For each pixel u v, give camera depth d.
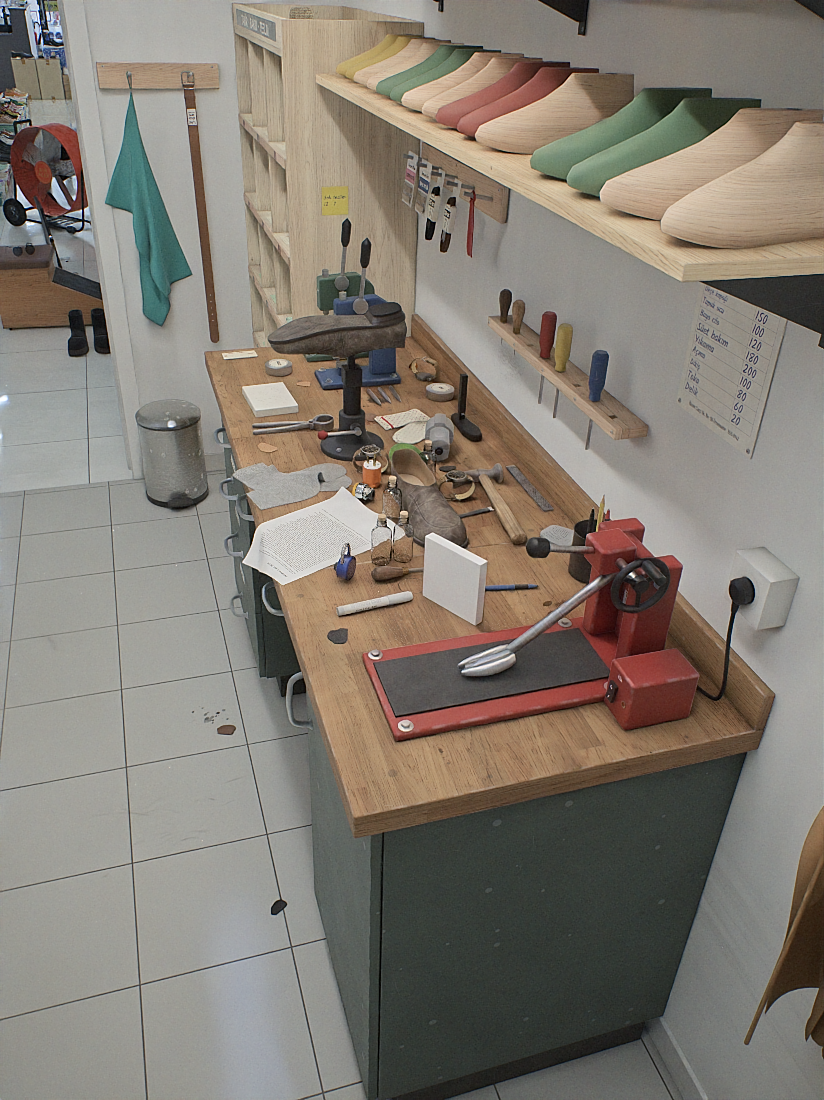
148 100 3.155
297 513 1.902
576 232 1.775
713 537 1.474
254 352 2.662
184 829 2.329
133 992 1.959
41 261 5.163
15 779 2.450
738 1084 1.624
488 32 2.041
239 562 2.833
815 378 1.205
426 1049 1.651
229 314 3.628
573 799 1.389
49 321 5.353
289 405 2.315
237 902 2.154
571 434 1.913
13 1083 1.794
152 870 2.221
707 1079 1.728
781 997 1.464
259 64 2.881
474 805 1.295
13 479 3.833
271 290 3.235
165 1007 1.933
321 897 1.956
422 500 1.833
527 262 2.007
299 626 1.582
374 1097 1.693
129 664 2.861
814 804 1.323
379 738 1.360
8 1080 1.798
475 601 1.574
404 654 1.502
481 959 1.548
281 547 1.788
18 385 4.659
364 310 2.386
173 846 2.283
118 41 3.039
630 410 1.670
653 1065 1.865
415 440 2.201
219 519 3.616
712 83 1.325
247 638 2.990
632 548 1.385
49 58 13.420
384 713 1.397
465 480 1.943
